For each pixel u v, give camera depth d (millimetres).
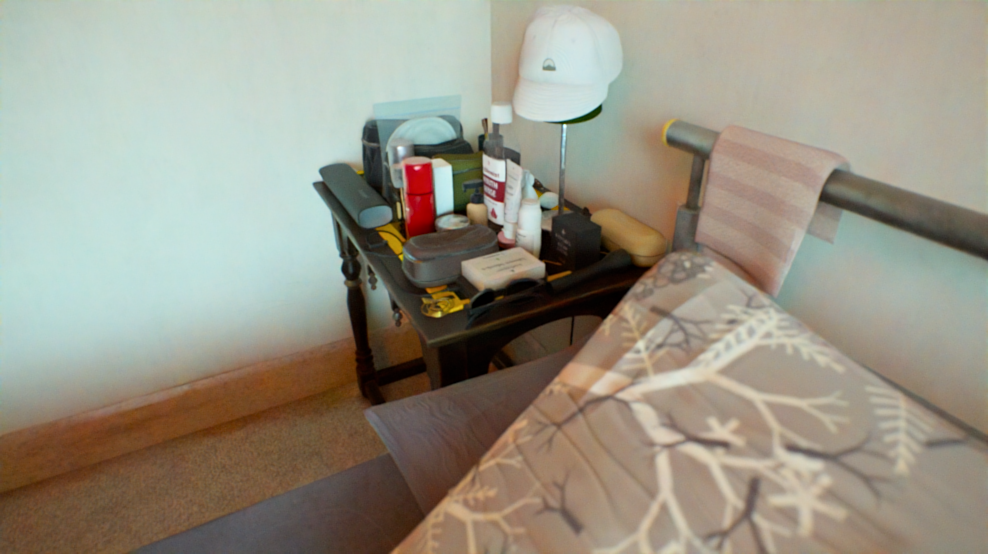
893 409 370
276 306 1474
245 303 1431
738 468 353
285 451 1431
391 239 1066
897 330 715
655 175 1035
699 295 483
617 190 1142
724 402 394
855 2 669
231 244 1354
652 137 1019
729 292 480
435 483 609
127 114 1148
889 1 638
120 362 1344
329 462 1401
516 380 722
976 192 607
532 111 881
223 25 1164
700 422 389
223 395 1487
